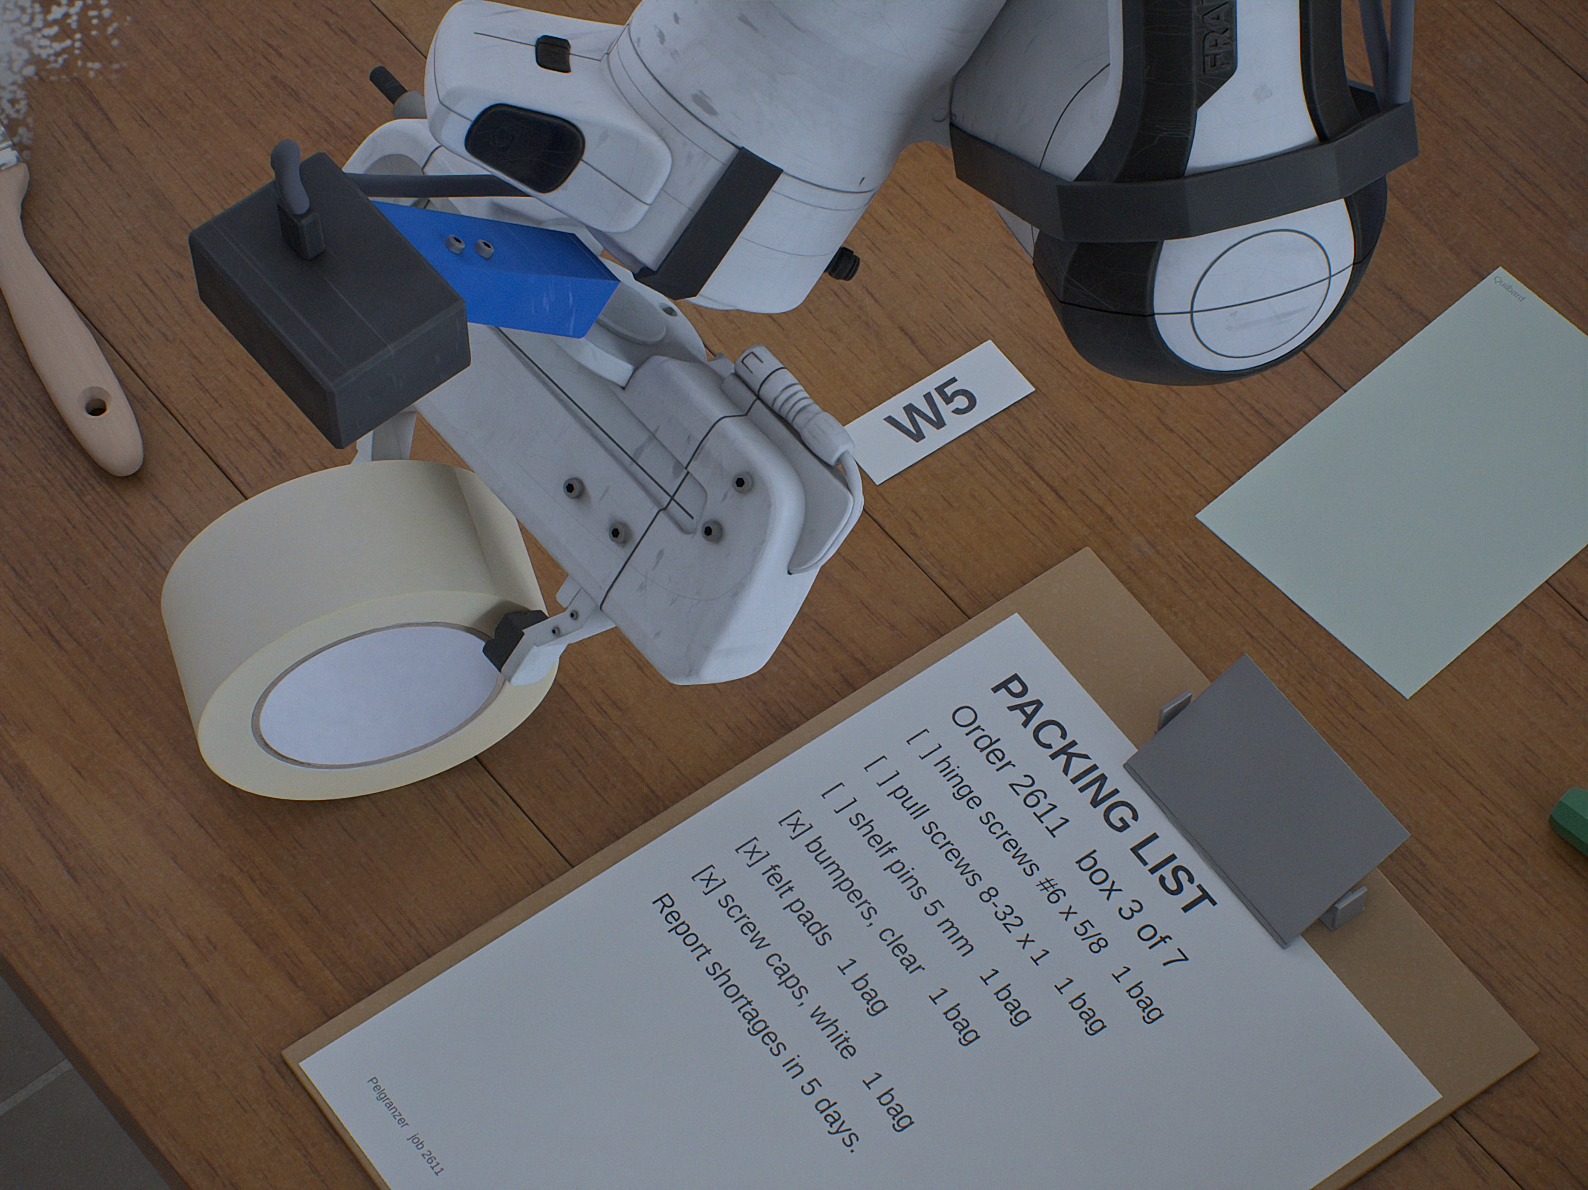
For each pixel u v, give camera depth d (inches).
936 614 56.51
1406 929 54.03
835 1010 53.36
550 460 51.01
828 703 55.79
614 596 50.61
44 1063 85.88
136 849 54.60
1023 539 57.12
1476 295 59.21
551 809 54.95
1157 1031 53.26
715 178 48.46
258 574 51.74
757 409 49.95
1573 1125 52.79
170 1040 53.22
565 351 50.19
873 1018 53.31
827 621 56.44
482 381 51.51
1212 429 58.06
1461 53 61.43
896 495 57.47
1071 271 47.55
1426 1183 52.37
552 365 51.03
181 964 53.76
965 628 56.26
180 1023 53.34
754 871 54.36
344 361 45.53
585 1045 53.09
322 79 61.02
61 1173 84.65
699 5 48.34
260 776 53.83
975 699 55.69
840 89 48.11
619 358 50.19
